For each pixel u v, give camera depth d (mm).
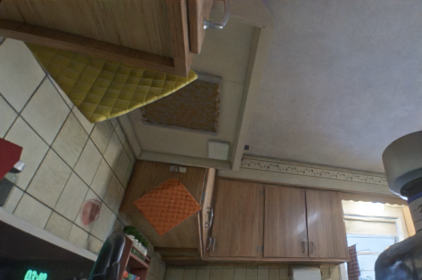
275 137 2340
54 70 372
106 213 850
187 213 1009
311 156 2670
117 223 955
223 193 2289
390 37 1498
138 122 925
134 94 407
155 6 340
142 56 391
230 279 2239
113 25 360
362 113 2100
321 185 2701
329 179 2778
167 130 975
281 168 2630
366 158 2763
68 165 614
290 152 2581
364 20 1399
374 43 1529
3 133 423
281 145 2461
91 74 399
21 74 444
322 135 2348
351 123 2211
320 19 1382
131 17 351
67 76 378
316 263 2577
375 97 1940
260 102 1929
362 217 3106
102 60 419
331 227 2503
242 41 664
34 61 469
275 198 2447
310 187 2639
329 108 2027
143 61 389
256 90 761
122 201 975
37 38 349
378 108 2053
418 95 1941
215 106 862
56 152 564
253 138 2336
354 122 2200
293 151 2567
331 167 2872
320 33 1455
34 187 510
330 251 2373
